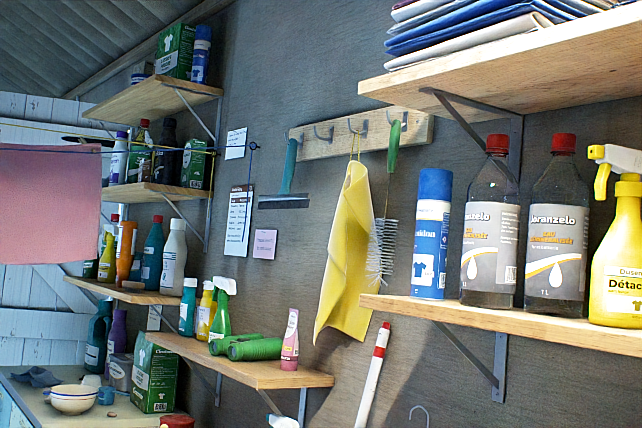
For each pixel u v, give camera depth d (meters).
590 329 0.742
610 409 0.944
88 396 1.967
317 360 1.562
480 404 1.140
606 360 0.957
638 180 0.825
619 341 0.711
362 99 1.530
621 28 0.715
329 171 1.610
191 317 1.950
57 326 2.913
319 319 1.427
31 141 2.922
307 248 1.653
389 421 1.328
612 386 0.945
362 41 1.557
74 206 1.623
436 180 1.074
